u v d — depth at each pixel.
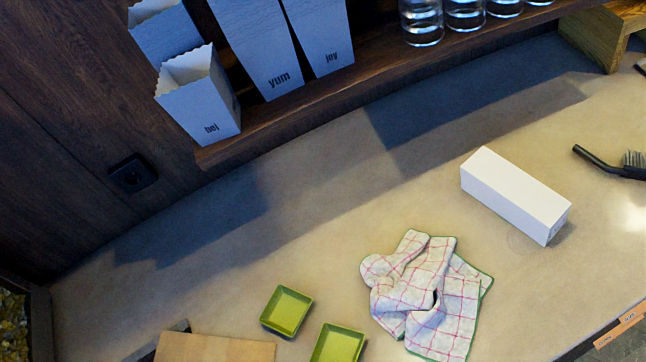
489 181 0.808
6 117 0.539
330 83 0.635
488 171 0.819
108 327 0.790
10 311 0.686
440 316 0.741
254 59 0.550
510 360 0.725
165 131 0.779
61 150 0.658
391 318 0.759
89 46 0.558
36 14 0.462
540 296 0.776
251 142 0.610
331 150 0.970
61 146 0.652
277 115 0.610
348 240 0.854
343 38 0.604
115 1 0.531
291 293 0.793
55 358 0.758
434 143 0.959
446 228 0.854
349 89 0.632
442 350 0.734
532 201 0.782
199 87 0.498
